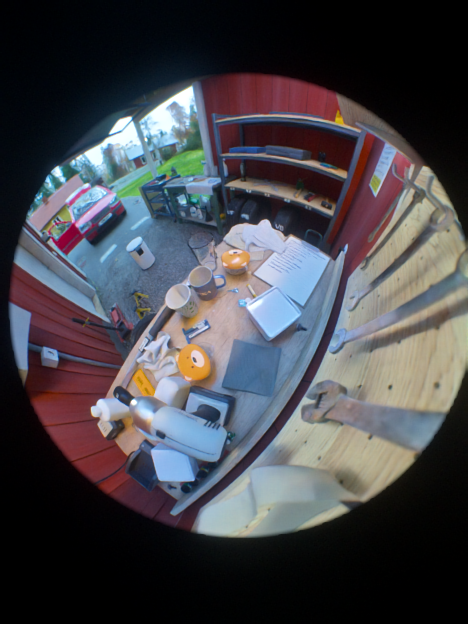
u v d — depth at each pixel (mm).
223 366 401
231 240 598
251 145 926
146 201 2114
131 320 1439
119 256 2027
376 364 111
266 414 301
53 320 437
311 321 444
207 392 329
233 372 386
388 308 130
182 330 441
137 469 189
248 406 346
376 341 132
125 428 286
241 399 356
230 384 368
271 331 373
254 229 620
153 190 1629
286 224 1224
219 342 432
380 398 76
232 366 392
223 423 267
